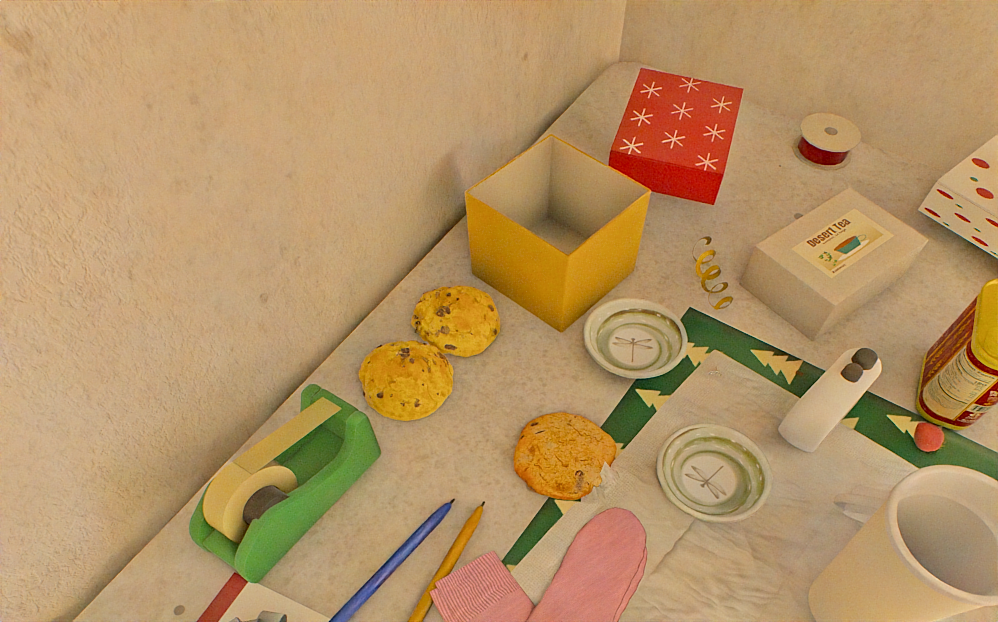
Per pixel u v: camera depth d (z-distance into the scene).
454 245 0.601
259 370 0.496
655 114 0.605
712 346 0.559
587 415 0.519
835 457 0.510
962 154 0.709
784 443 0.515
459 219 0.653
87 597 0.451
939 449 0.521
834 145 0.662
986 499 0.353
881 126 0.726
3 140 0.281
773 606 0.451
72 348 0.354
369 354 0.514
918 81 0.676
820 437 0.477
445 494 0.480
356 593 0.431
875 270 0.548
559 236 0.609
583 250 0.492
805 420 0.476
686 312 0.576
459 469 0.490
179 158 0.357
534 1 0.588
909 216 0.652
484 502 0.472
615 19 0.751
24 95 0.280
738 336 0.566
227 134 0.376
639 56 0.796
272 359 0.503
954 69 0.653
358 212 0.511
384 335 0.547
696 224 0.631
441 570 0.441
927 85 0.674
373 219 0.531
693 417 0.522
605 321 0.549
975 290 0.608
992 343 0.467
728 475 0.488
